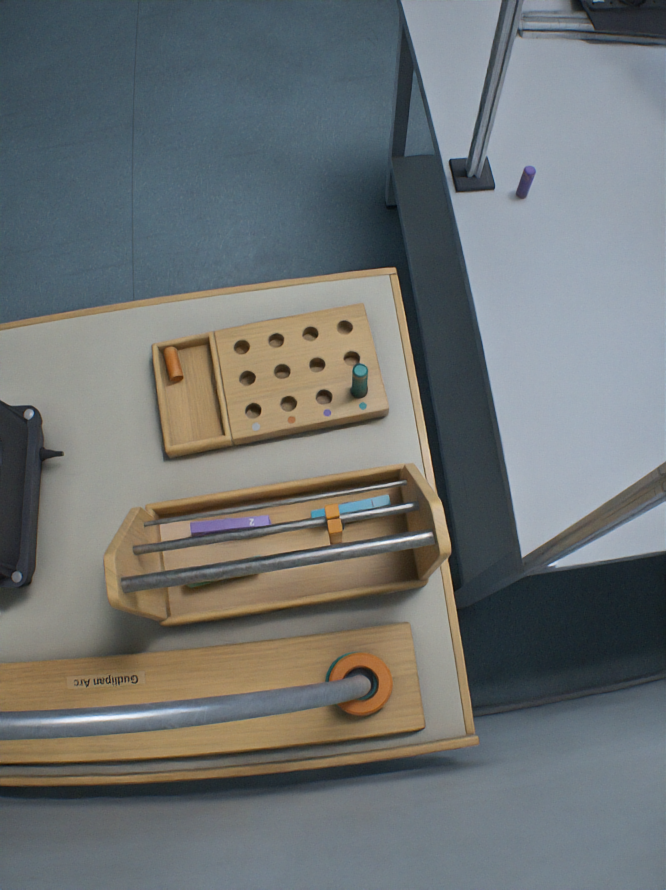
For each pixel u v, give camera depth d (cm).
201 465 96.9
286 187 197.7
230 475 96.6
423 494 73.8
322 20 217.1
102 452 97.5
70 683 86.6
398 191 170.5
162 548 76.9
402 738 87.2
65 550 93.8
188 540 77.1
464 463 151.9
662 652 162.4
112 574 68.8
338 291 103.9
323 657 87.7
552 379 102.1
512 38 82.1
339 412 95.6
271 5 219.7
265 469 96.8
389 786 79.2
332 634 88.5
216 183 198.3
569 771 69.7
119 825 68.5
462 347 159.1
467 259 107.5
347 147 201.5
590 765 70.5
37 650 90.1
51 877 46.5
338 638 88.4
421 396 180.3
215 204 196.3
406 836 53.9
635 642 163.3
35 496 91.7
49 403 99.5
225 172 199.4
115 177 199.7
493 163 112.5
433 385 156.7
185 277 190.0
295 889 42.4
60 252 192.9
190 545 77.1
